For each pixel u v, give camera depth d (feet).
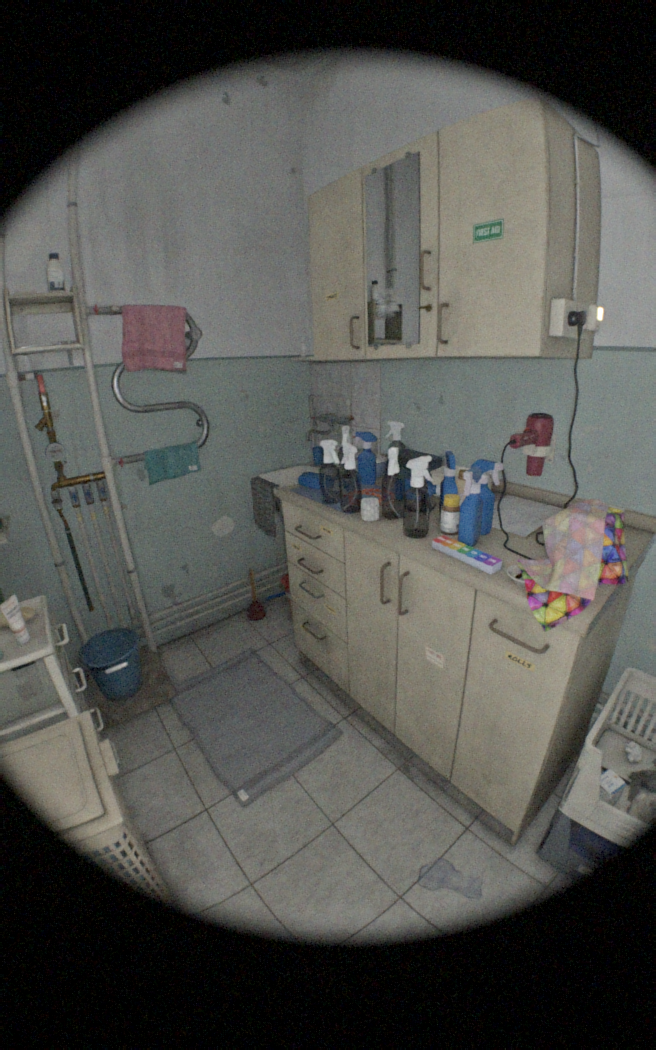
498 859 3.253
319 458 7.169
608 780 2.753
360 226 3.854
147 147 4.506
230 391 6.246
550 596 2.547
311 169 5.865
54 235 4.161
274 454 7.056
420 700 3.870
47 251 4.167
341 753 4.531
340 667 4.989
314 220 4.352
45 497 4.855
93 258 4.542
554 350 2.998
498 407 4.510
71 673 3.590
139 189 4.635
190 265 5.362
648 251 2.968
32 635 3.031
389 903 2.944
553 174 2.477
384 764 4.373
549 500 4.239
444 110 3.949
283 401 6.924
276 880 3.160
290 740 4.686
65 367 4.669
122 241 4.705
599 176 3.020
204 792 4.022
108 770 2.509
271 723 4.932
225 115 4.997
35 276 4.164
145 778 4.134
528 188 2.551
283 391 6.877
